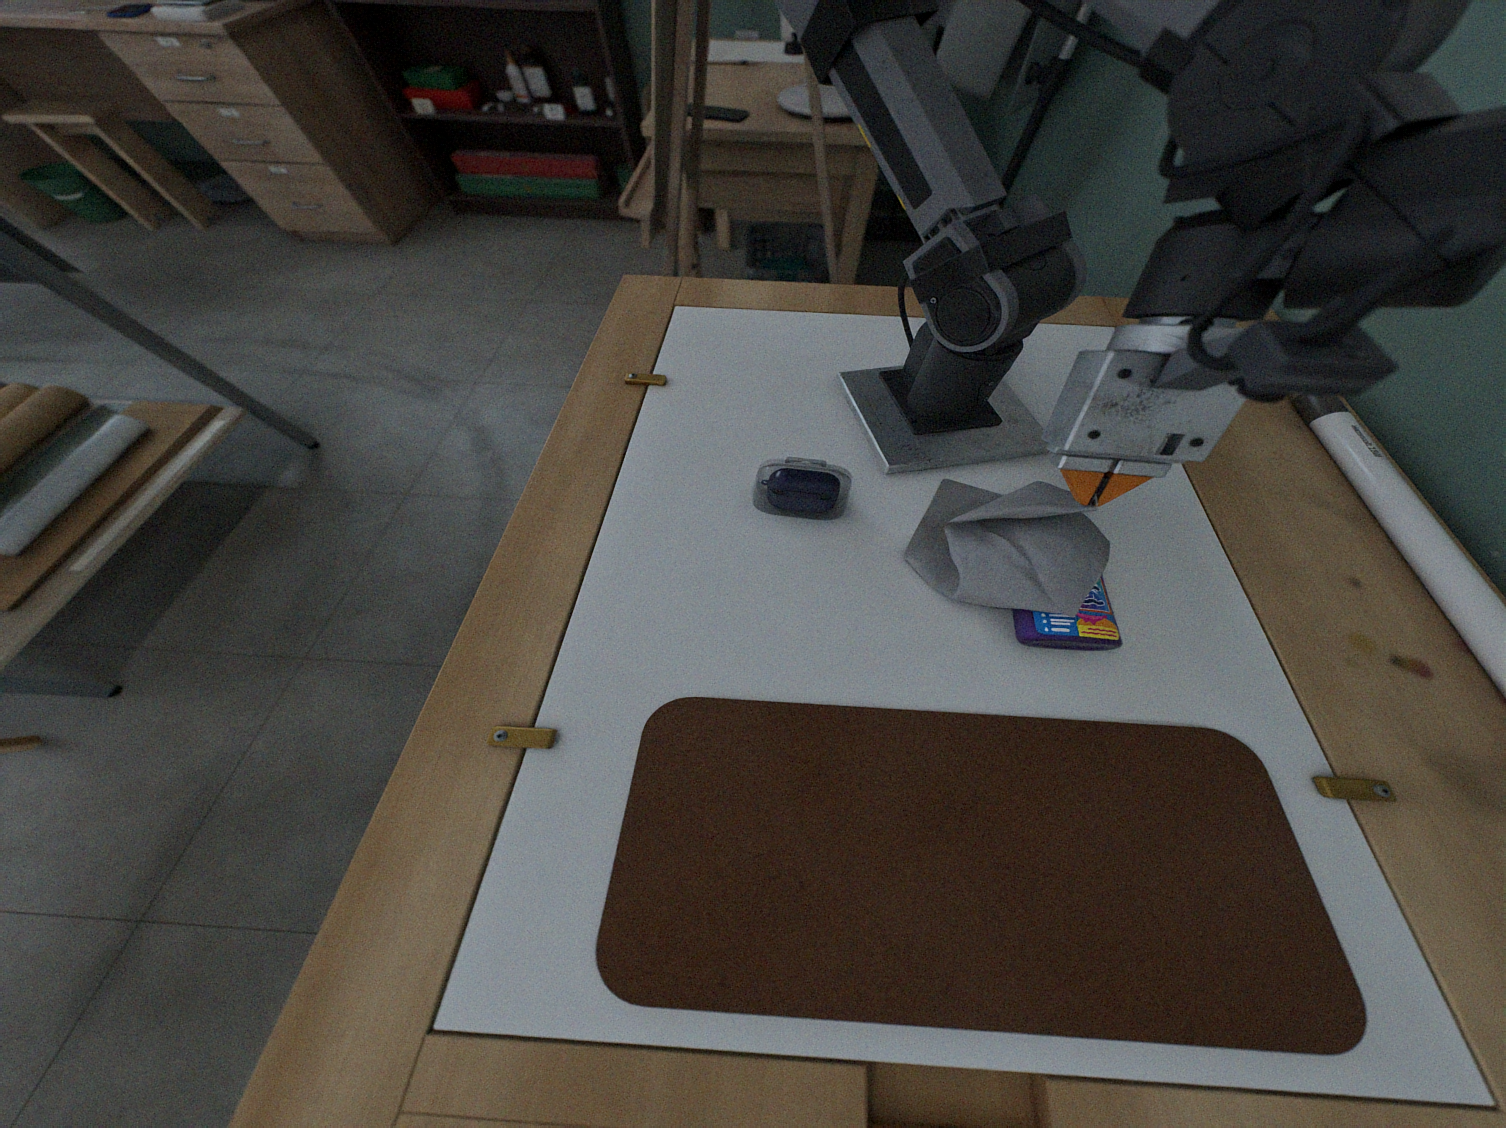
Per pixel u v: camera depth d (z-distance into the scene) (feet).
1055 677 1.044
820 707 0.992
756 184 4.287
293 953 2.784
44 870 2.974
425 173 7.410
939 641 1.084
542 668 1.035
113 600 3.943
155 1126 2.422
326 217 6.547
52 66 6.382
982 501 1.295
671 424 1.436
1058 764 0.941
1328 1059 0.734
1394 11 0.482
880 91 0.892
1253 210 0.647
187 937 2.815
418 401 5.251
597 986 0.765
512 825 0.880
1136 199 2.677
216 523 4.361
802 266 6.424
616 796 0.908
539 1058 0.720
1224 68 0.579
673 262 3.427
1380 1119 0.700
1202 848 0.869
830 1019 0.741
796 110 3.781
